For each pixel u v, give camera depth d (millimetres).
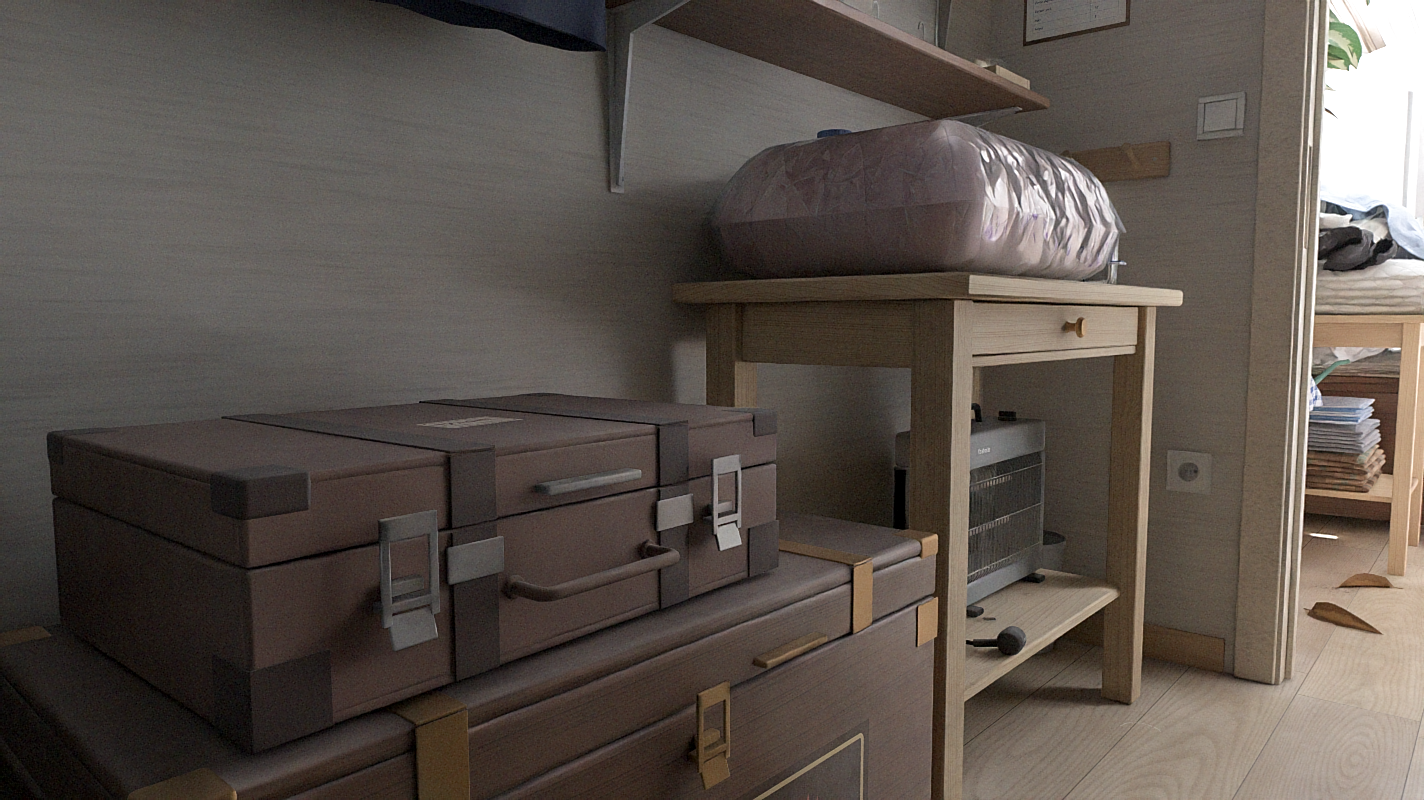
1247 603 1785
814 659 847
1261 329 1738
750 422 813
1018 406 2083
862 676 913
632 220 1275
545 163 1158
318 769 495
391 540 530
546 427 708
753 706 782
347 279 972
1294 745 1517
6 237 751
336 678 522
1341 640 2015
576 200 1199
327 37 941
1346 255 2534
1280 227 1707
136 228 821
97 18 789
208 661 517
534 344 1161
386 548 528
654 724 697
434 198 1044
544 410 827
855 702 906
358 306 983
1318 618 2163
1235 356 1785
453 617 581
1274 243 1715
